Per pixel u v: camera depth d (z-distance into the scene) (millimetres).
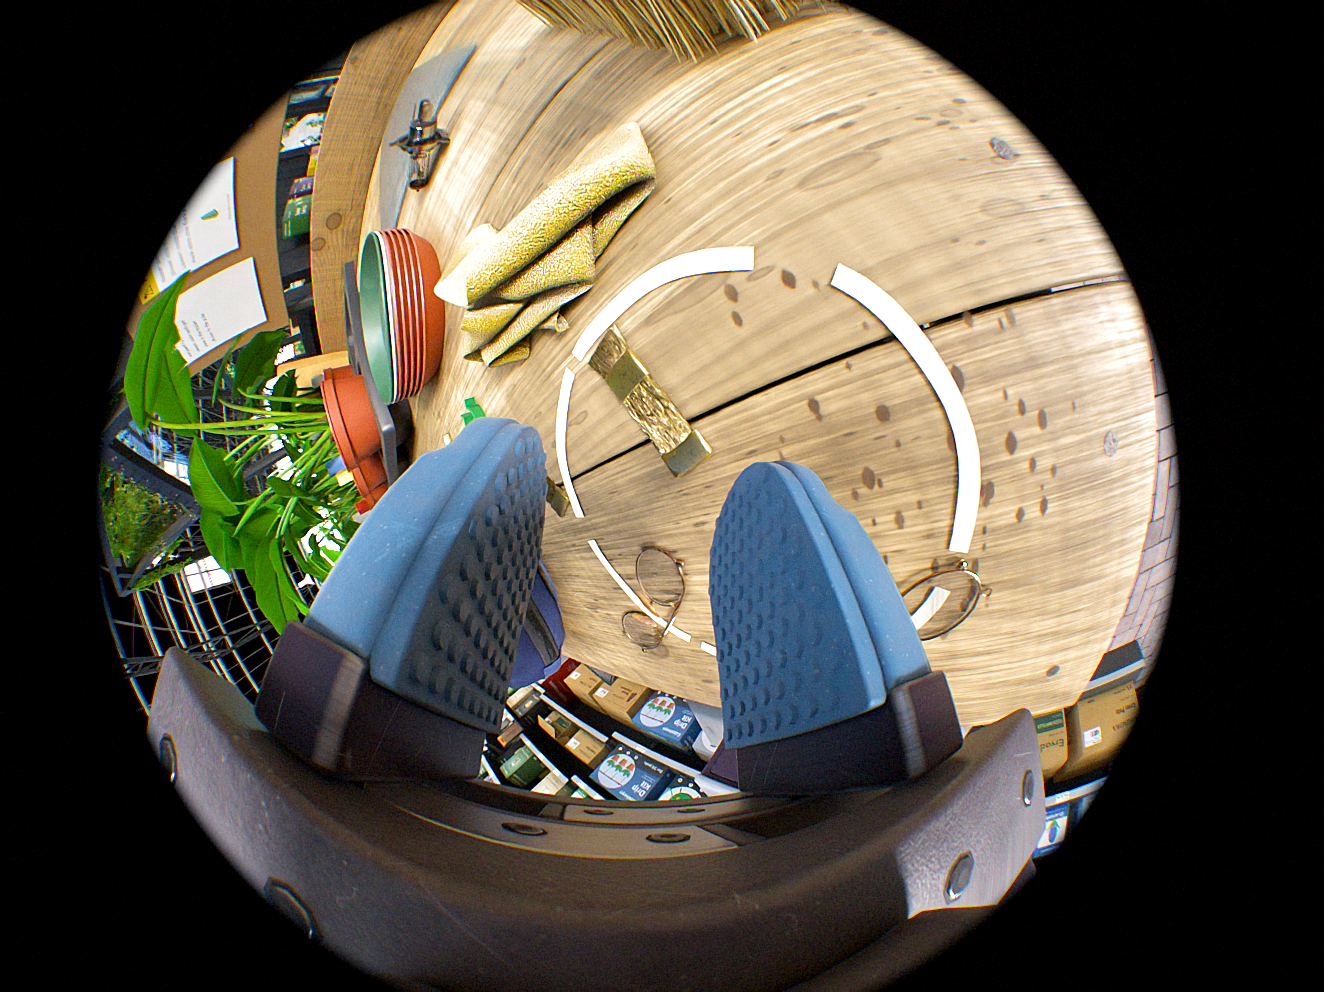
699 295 78
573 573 212
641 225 74
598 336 106
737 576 58
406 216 153
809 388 73
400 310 137
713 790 276
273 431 197
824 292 57
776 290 64
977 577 53
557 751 2007
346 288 222
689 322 85
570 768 1739
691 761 1482
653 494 129
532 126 61
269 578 194
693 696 195
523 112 56
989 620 53
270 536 213
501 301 106
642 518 140
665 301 85
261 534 234
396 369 162
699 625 151
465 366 183
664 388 102
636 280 86
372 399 254
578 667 2432
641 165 52
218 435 3212
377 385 221
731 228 61
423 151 78
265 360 160
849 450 73
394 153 113
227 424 110
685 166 54
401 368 165
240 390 128
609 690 1963
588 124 54
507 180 86
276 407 223
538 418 155
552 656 228
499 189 92
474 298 83
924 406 53
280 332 157
